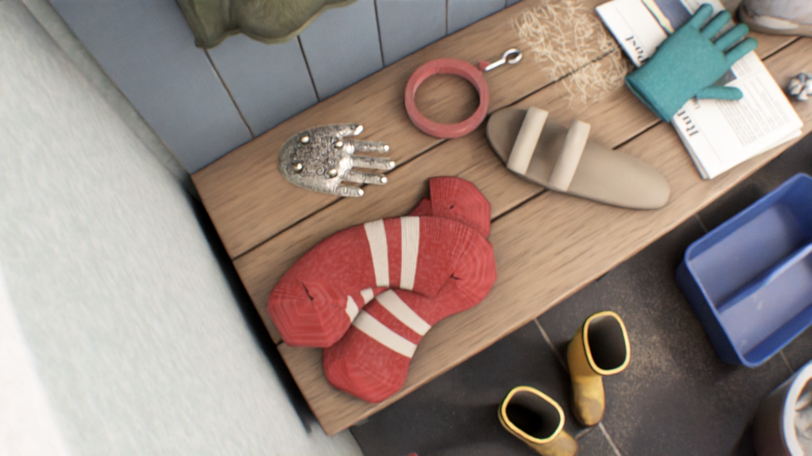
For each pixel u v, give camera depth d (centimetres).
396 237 78.6
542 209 84.6
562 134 85.3
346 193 86.1
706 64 86.6
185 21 62.5
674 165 85.6
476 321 81.0
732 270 127.1
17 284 26.8
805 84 84.1
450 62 88.8
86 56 60.6
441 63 88.8
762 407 114.8
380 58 89.0
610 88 89.2
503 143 84.9
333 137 87.6
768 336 122.7
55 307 29.8
